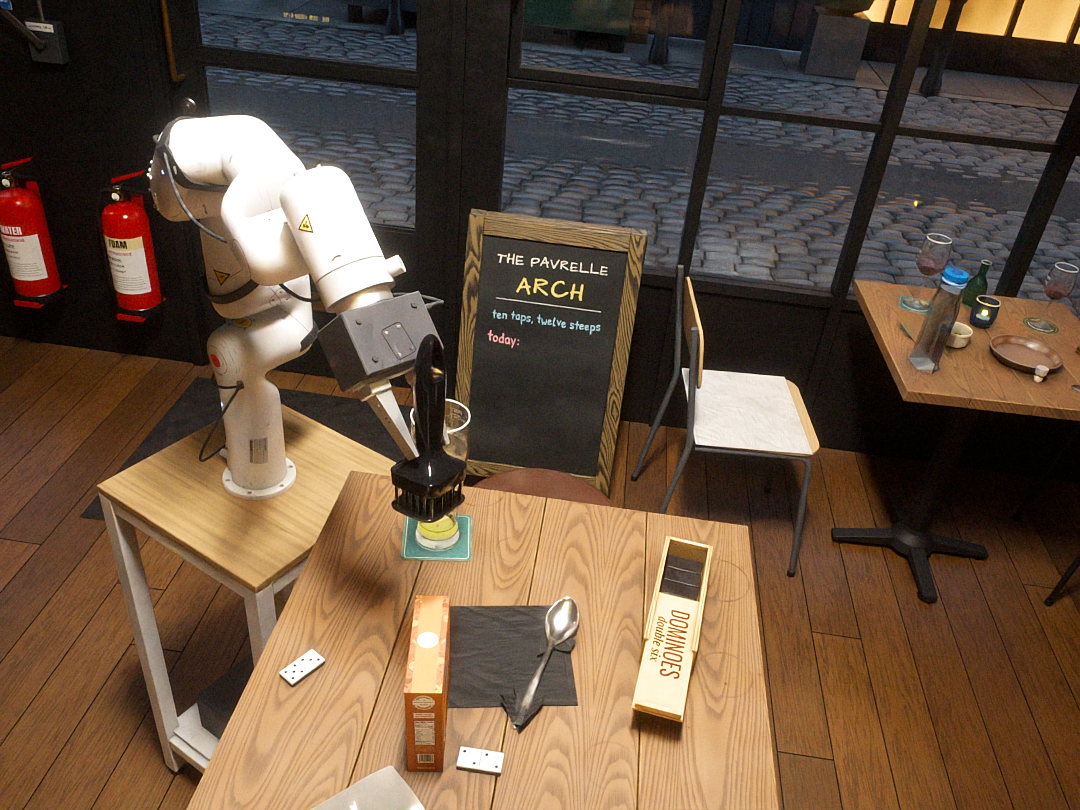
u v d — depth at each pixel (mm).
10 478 2782
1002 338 2411
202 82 2831
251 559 1442
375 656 1074
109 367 3331
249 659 1981
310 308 1476
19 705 2126
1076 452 3159
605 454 2742
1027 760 2230
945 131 2631
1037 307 2637
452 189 2881
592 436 2733
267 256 937
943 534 2926
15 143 2992
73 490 2761
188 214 1075
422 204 2960
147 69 2787
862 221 2783
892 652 2487
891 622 2581
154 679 1822
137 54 2779
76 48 2791
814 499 3023
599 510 1330
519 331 2634
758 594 2631
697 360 2344
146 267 3043
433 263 3073
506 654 1092
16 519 2637
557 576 1210
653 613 1105
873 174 2700
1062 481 3226
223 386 1442
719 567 1250
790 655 2448
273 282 962
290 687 1028
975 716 2329
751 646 1135
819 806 2078
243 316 1397
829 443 3262
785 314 3004
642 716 1035
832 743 2224
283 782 931
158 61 2769
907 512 2926
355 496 1311
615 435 2716
